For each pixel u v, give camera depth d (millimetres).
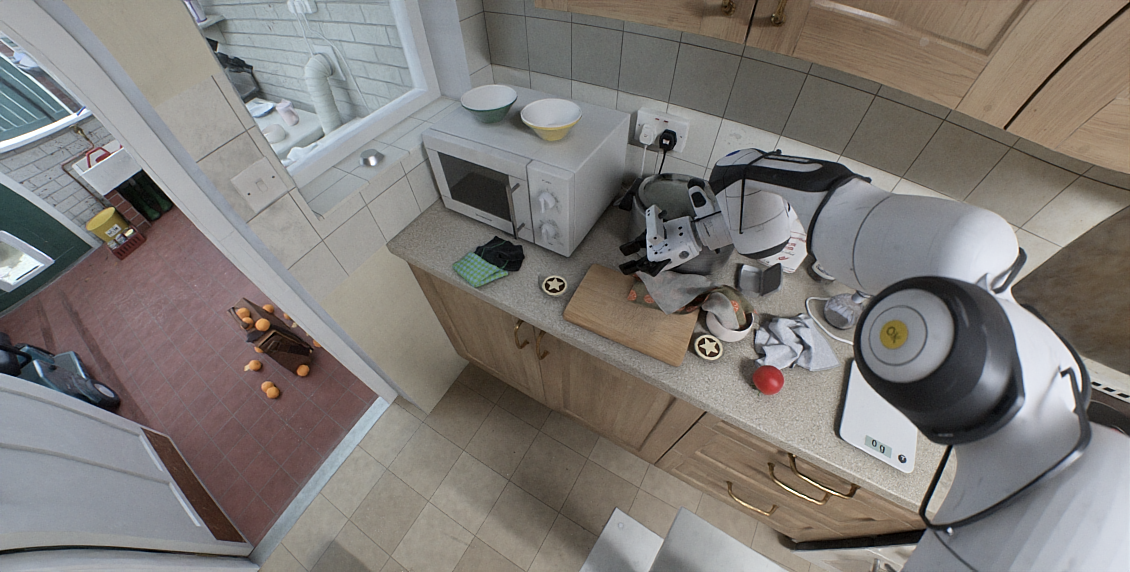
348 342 1202
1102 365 711
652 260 728
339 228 873
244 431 1591
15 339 1896
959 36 347
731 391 758
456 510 1419
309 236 808
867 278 332
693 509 1411
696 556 574
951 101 393
